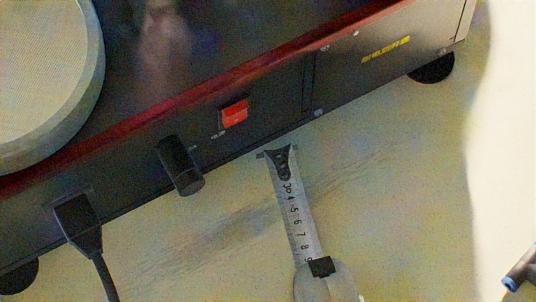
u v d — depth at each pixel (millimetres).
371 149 966
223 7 809
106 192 856
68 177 807
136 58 793
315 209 945
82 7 777
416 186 954
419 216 944
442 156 964
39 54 767
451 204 948
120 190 865
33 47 769
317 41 802
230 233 937
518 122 977
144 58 793
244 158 962
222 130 868
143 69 790
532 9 1019
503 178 957
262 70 796
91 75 758
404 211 945
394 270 926
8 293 912
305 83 872
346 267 861
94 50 765
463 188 953
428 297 917
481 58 1000
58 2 782
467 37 1008
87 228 818
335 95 909
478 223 942
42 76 761
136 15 806
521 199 950
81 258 928
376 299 916
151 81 787
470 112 980
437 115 979
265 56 795
